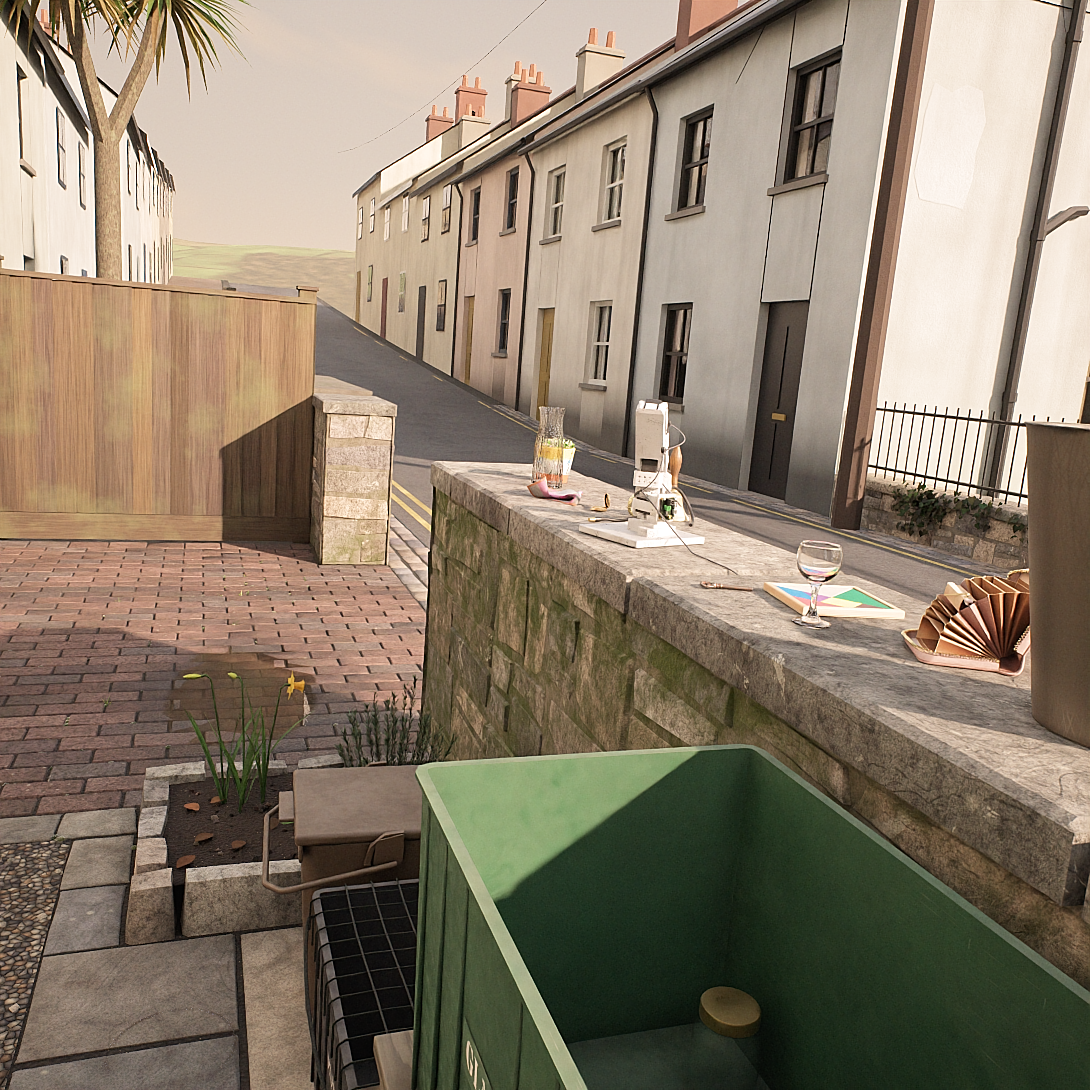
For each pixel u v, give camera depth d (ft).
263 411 19.885
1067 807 2.646
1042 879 2.654
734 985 3.749
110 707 11.054
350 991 5.792
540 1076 2.124
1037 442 3.134
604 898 3.591
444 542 9.332
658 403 5.995
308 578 17.664
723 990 3.497
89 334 18.612
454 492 8.777
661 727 4.969
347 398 19.342
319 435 19.338
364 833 5.954
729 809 3.693
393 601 16.522
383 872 5.966
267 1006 6.341
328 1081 5.057
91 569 17.163
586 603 5.891
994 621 3.839
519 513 6.995
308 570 18.287
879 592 5.152
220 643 13.608
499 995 2.415
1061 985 2.373
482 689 8.041
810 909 3.307
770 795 3.547
